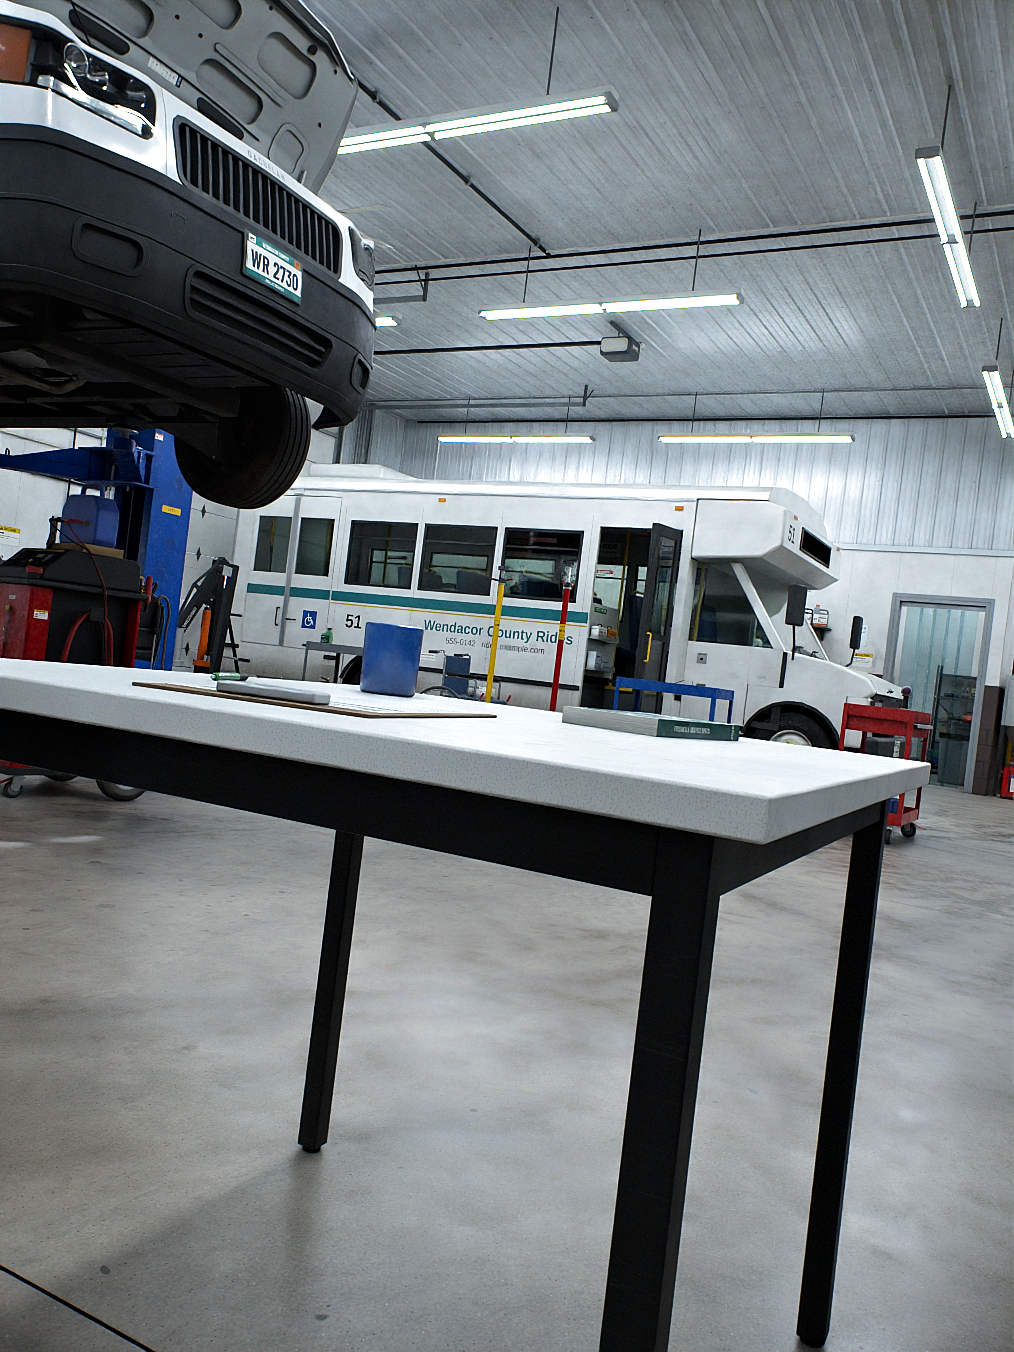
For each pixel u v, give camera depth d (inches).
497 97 292.47
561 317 460.44
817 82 268.29
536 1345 51.19
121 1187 60.98
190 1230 57.43
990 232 336.36
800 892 184.34
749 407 567.17
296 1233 58.31
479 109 255.88
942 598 532.96
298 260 165.73
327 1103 68.06
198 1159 65.19
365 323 185.25
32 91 134.58
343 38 273.91
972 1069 100.36
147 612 203.83
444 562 672.99
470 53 272.34
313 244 172.08
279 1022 90.20
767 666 390.51
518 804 28.34
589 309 376.52
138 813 183.71
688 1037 25.84
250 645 495.83
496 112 254.13
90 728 35.39
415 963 112.50
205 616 386.89
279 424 197.98
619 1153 72.94
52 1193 59.56
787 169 312.66
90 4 160.90
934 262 362.30
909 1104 89.15
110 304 141.35
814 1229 53.89
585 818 27.48
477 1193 65.04
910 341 441.33
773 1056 96.85
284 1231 58.37
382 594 462.15
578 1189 67.11
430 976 108.49
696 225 356.31
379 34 270.21
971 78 259.56
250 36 178.83
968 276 310.68
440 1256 57.73
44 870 134.50
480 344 513.45
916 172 305.92
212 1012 90.73
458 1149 70.59
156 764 34.04
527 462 648.76
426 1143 70.90
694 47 259.82
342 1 258.72
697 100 282.34
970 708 764.58
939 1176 75.82
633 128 299.54
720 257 379.65
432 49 272.66
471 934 127.55
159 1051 81.06
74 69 138.72
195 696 35.35
